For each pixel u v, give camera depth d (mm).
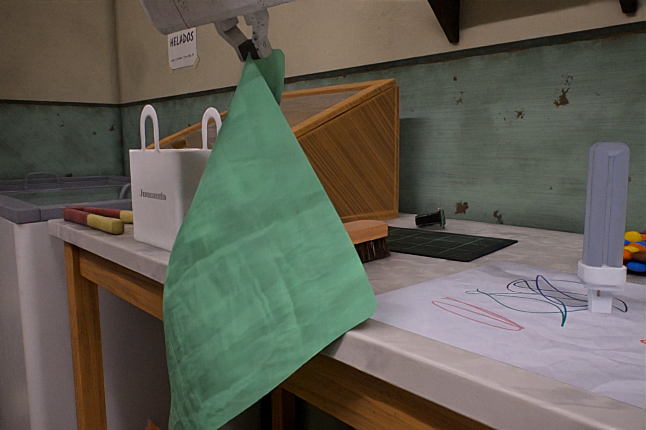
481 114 1007
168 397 1370
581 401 314
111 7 2272
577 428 298
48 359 1172
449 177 1075
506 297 523
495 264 663
